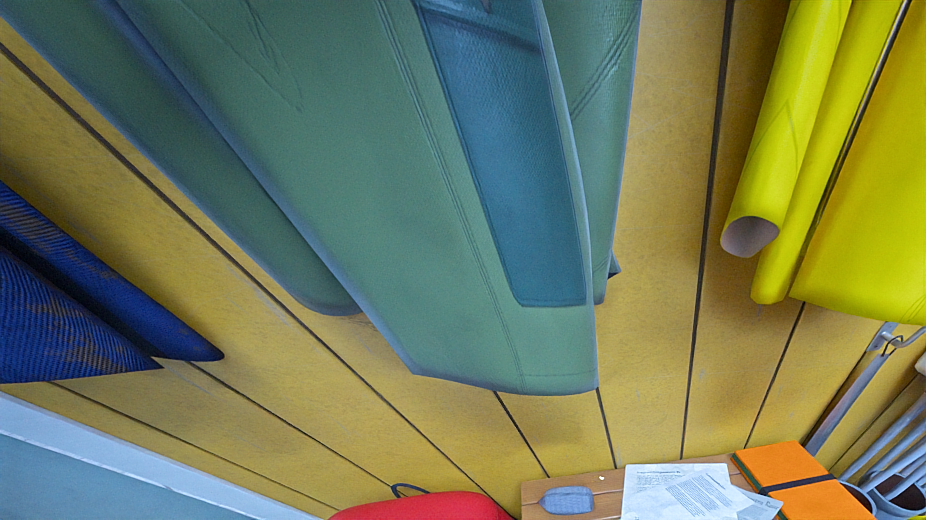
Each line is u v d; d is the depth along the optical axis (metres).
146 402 0.383
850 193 0.227
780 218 0.205
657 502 0.607
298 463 0.516
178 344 0.295
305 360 0.371
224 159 0.173
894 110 0.192
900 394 0.627
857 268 0.244
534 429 0.538
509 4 0.141
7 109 0.200
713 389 0.525
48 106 0.201
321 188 0.186
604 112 0.200
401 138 0.165
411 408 0.457
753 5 0.211
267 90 0.155
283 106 0.160
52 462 0.412
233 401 0.401
